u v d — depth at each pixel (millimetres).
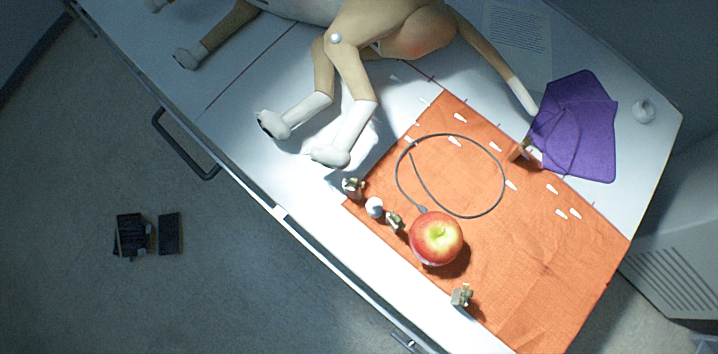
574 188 559
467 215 557
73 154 1541
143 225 1374
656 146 570
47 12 1620
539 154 578
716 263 716
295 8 577
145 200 1449
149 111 1566
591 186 558
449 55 635
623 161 566
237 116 626
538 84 611
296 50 655
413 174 579
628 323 1204
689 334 1157
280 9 594
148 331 1302
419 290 534
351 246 557
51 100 1654
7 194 1519
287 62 649
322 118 614
